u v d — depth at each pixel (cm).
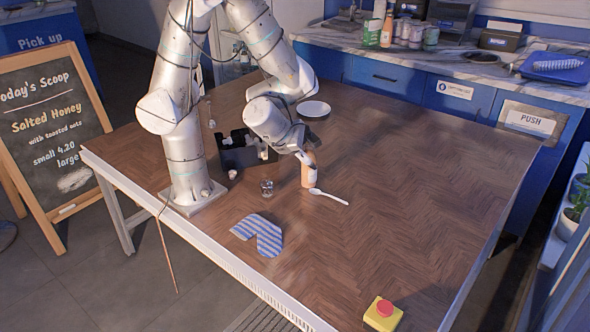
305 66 108.2
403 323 94.0
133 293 186.8
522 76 174.0
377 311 88.9
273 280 105.2
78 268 200.3
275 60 103.0
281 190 137.6
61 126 199.4
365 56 208.6
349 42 220.3
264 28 97.5
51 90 193.6
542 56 190.5
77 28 326.8
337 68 226.8
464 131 169.7
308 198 133.7
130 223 196.7
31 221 230.7
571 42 193.3
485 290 184.8
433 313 96.2
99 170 155.0
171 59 95.1
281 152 119.5
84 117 207.4
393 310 88.4
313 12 269.5
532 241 210.3
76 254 208.3
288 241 117.0
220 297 183.8
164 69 97.1
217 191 135.0
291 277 105.9
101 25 518.9
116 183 147.5
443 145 160.5
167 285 190.2
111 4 476.5
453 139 164.3
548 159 173.7
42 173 195.8
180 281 192.0
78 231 222.8
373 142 163.5
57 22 313.8
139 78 414.2
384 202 131.2
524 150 156.3
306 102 193.4
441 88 190.9
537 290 143.9
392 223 122.7
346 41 222.0
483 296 182.1
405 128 172.9
